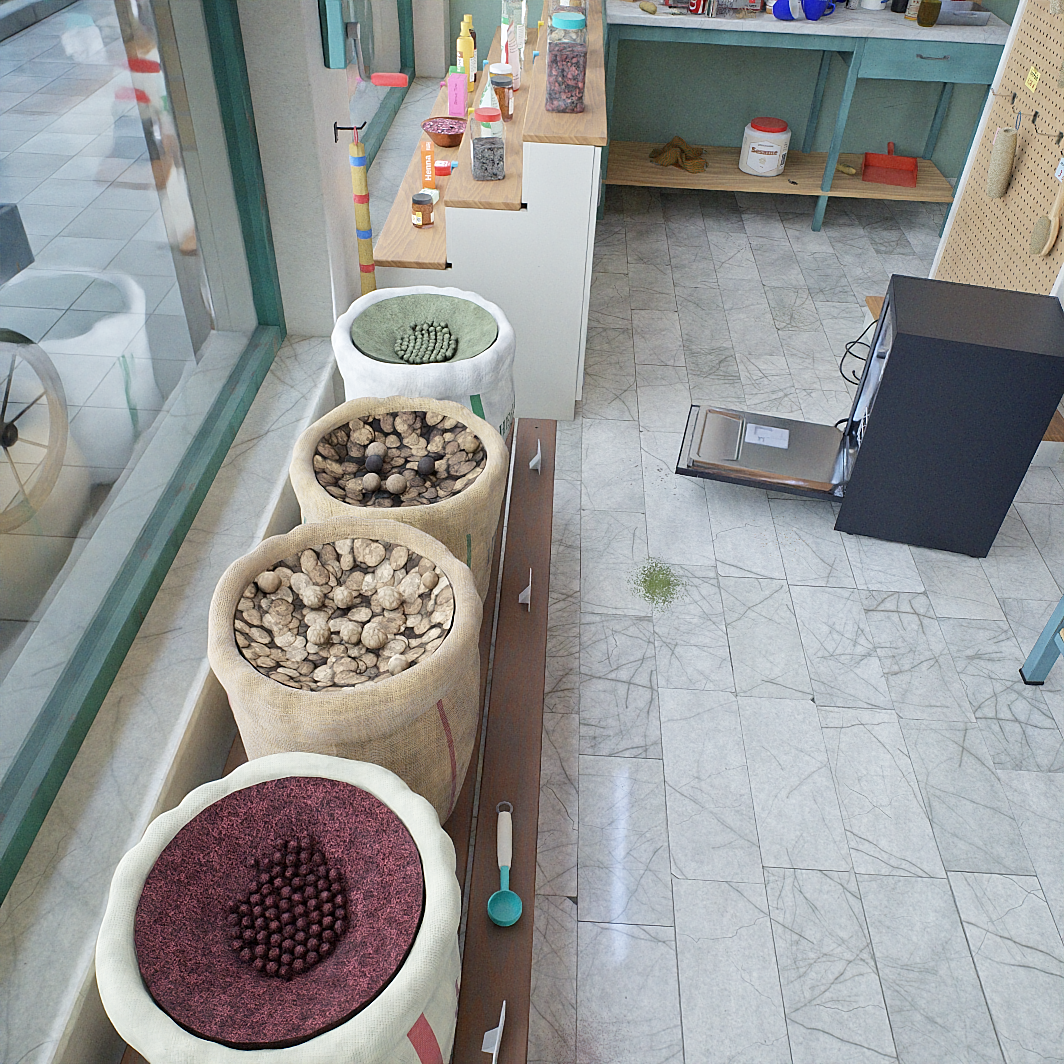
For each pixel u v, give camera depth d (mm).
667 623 2285
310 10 1935
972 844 1857
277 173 2095
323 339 2344
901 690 2153
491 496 1661
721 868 1797
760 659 2208
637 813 1880
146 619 1603
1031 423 2220
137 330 3253
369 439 1818
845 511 2505
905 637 2281
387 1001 970
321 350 2303
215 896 1099
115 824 1307
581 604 2323
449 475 1755
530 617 1906
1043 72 2634
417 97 3875
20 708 1451
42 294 3423
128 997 958
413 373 1896
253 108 2006
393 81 2147
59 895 1226
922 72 3686
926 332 2167
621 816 1874
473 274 2629
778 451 2588
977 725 2084
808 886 1776
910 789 1950
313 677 1324
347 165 2343
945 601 2383
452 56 4224
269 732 1299
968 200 3074
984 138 2982
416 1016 996
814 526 2589
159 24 1907
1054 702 2144
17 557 2370
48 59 5664
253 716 1279
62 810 1320
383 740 1299
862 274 3828
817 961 1667
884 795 1936
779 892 1764
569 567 2424
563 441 2850
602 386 3097
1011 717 2105
